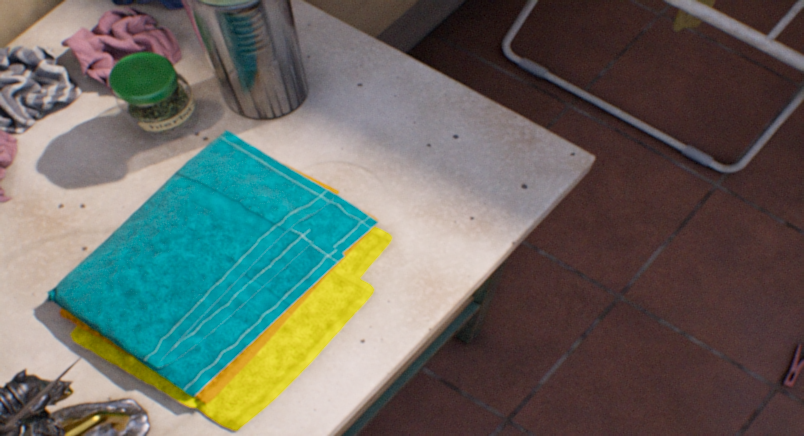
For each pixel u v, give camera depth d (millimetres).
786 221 1652
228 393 737
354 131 835
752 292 1601
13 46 872
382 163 823
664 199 1669
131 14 885
